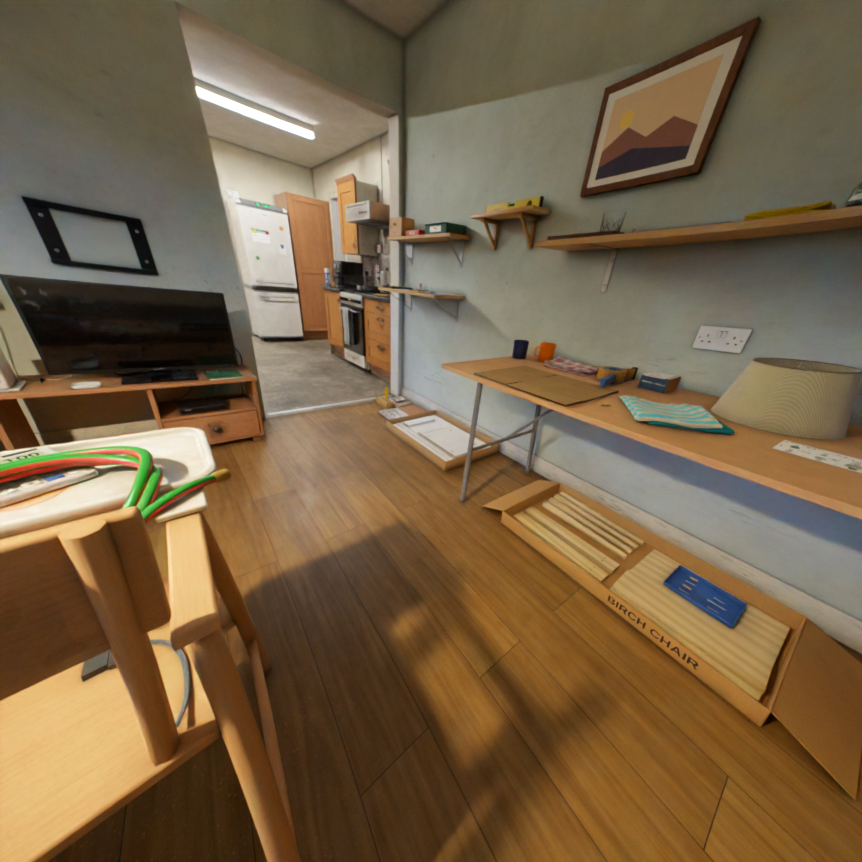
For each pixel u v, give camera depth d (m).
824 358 1.195
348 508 1.725
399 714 0.964
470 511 1.766
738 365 1.344
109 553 0.310
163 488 0.578
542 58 1.731
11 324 1.864
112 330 1.840
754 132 1.236
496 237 2.087
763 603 1.379
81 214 1.863
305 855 0.767
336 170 4.877
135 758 0.444
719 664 1.148
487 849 0.785
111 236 1.935
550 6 1.676
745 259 1.286
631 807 0.863
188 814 0.814
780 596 1.399
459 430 2.627
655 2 1.394
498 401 2.344
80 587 0.316
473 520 1.702
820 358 1.201
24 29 1.661
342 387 3.545
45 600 0.306
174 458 0.683
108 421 2.178
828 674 1.163
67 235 1.861
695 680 1.124
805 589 1.350
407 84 2.489
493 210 2.011
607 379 1.383
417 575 1.370
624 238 1.323
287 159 5.209
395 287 2.716
